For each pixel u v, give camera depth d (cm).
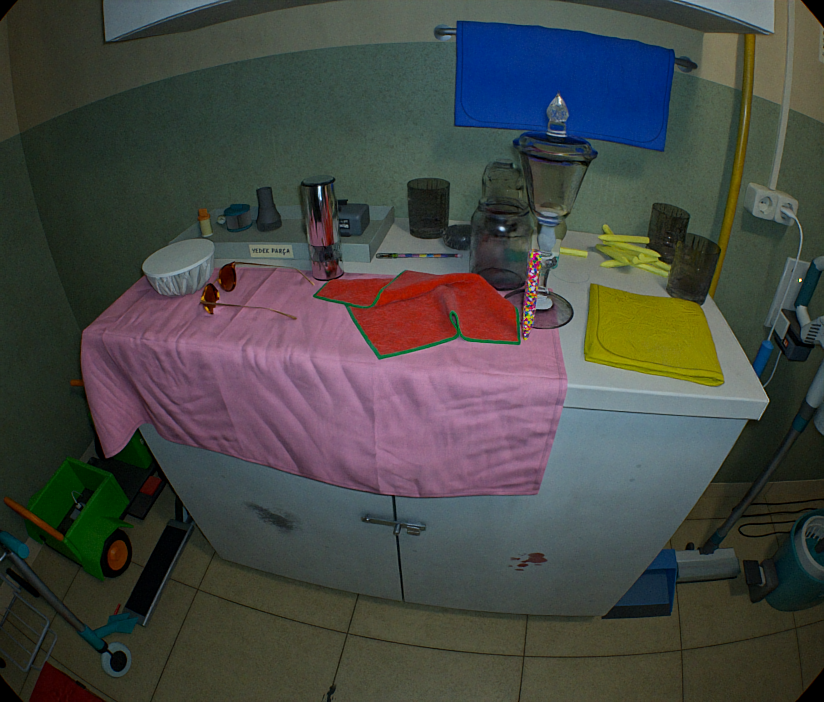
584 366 55.8
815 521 91.6
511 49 65.7
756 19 36.2
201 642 100.8
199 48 78.7
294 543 96.5
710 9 38.2
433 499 75.0
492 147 84.7
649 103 65.7
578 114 70.5
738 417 50.8
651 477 63.2
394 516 81.5
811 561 79.7
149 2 49.2
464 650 102.5
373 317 65.1
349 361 57.5
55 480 114.0
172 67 81.8
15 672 73.9
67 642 90.1
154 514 135.9
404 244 85.5
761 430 112.4
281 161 93.9
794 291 83.9
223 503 92.3
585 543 76.8
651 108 66.2
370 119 85.4
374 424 60.6
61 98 87.5
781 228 77.4
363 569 97.9
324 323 64.7
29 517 85.8
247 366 60.5
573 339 60.4
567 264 78.3
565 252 81.0
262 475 81.0
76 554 98.4
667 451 59.4
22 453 113.3
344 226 86.9
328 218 68.3
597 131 71.5
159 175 99.9
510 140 83.0
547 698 88.4
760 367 67.9
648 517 69.5
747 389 50.3
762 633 87.4
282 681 94.2
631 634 99.7
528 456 61.0
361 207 88.2
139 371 66.5
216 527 101.7
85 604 103.0
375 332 62.1
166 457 86.2
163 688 86.5
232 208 93.9
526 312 57.3
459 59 68.5
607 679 89.9
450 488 66.2
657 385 52.2
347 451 63.8
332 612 112.4
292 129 89.0
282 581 119.9
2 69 77.3
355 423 61.1
